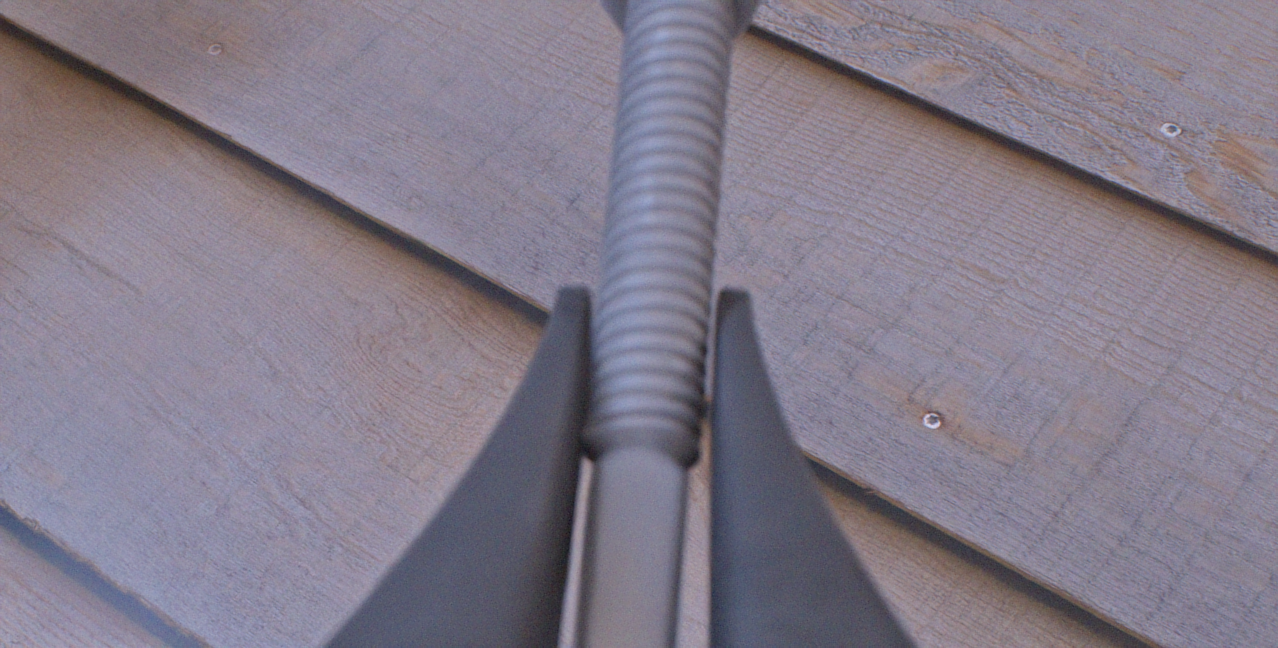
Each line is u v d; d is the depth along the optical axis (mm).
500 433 164
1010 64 660
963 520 547
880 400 576
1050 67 657
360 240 634
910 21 677
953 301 597
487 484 156
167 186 657
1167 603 525
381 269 625
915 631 526
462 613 137
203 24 708
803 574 140
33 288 633
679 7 196
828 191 630
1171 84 647
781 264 612
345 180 652
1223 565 531
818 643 132
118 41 706
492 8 700
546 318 607
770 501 151
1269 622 519
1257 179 618
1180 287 593
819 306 600
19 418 599
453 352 601
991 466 558
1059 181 624
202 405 596
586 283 614
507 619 137
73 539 569
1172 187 619
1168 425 562
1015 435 564
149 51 701
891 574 538
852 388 579
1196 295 591
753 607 137
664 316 181
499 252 626
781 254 615
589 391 183
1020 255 606
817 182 633
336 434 585
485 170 649
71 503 577
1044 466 556
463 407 587
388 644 134
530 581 143
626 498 173
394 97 675
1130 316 588
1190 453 555
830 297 602
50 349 616
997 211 619
